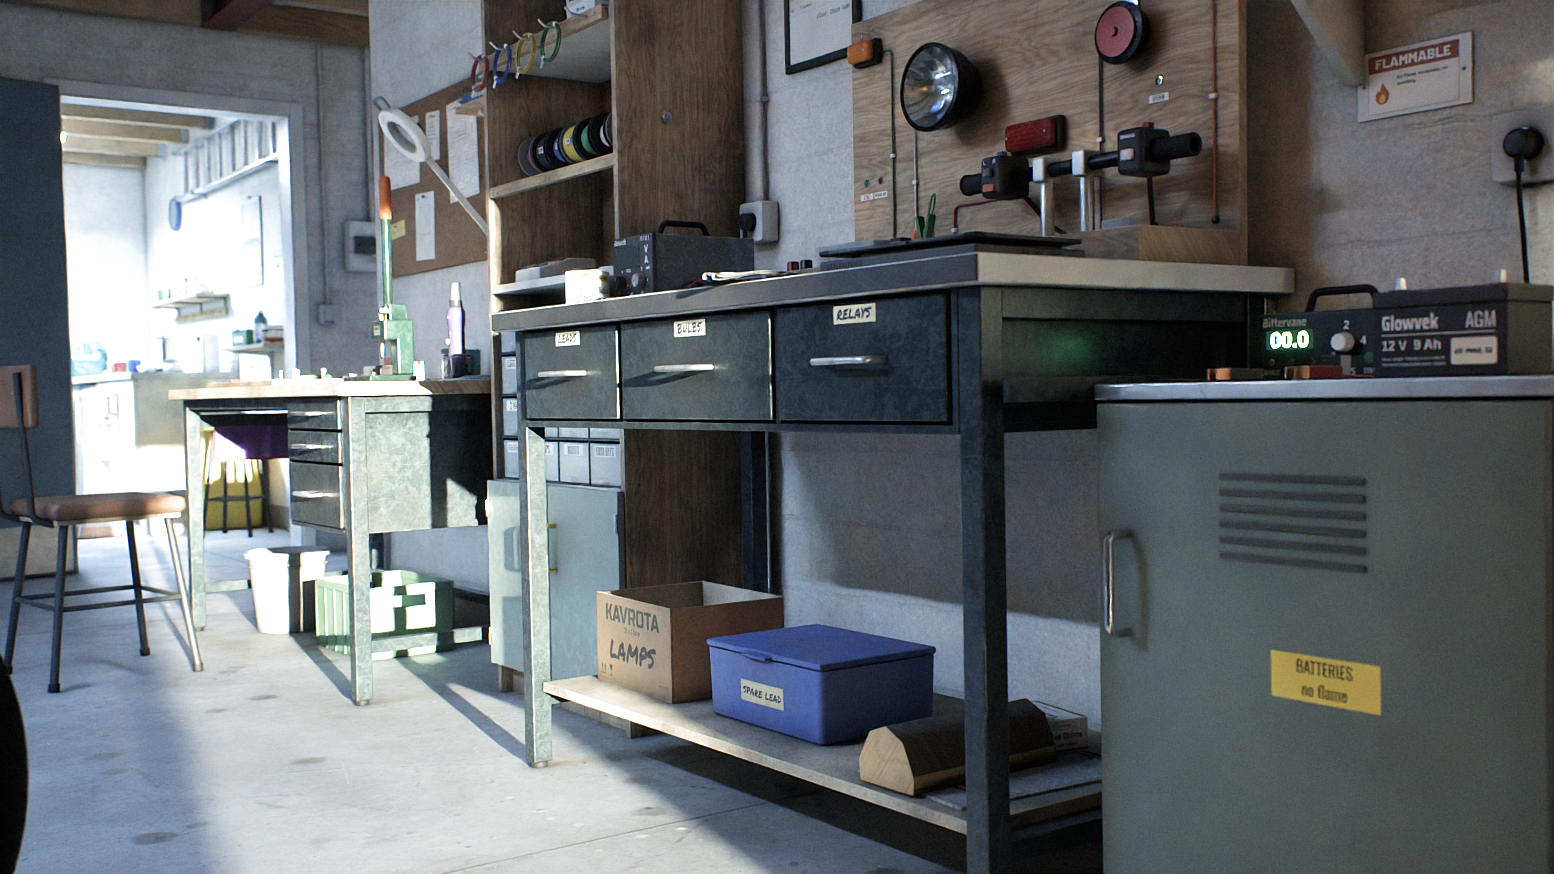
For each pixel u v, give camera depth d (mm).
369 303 7118
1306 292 2100
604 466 3227
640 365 2446
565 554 3246
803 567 3100
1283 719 1610
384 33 4894
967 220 2514
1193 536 1699
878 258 1961
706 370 2283
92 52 6392
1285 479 1594
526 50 3313
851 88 2915
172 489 8292
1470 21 1894
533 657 2832
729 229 3201
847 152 2932
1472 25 1892
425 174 4629
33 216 6146
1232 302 2085
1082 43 2292
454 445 3625
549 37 3220
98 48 6406
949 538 2727
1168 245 1981
